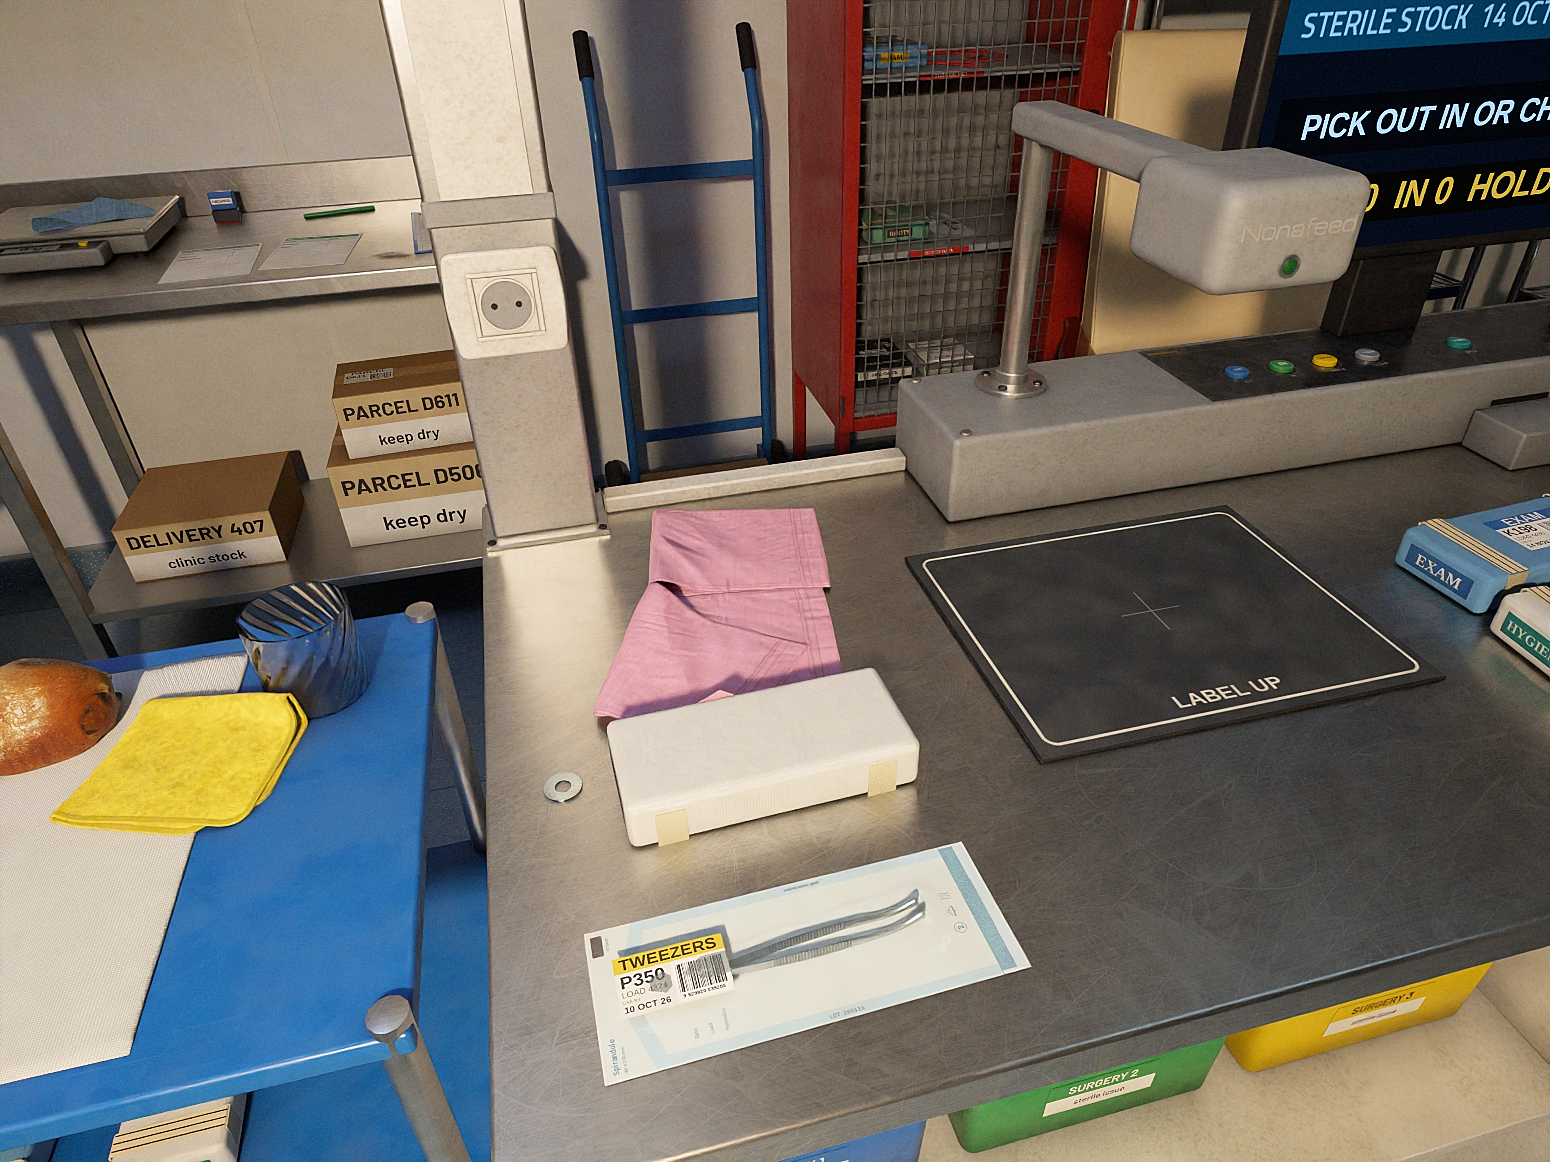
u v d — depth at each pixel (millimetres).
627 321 2244
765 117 2295
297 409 2390
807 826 617
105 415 2230
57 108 1958
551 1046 501
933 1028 504
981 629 773
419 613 892
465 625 2316
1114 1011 509
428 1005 916
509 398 832
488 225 754
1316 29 845
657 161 2288
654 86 2202
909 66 2020
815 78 2056
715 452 2735
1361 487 953
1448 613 783
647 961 530
